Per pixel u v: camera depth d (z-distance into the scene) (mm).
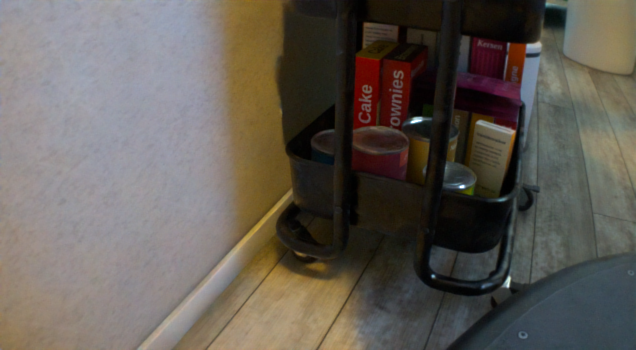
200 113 555
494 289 561
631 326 269
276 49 690
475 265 730
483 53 689
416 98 664
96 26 370
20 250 339
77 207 400
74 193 393
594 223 822
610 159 1069
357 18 478
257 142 703
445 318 631
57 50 337
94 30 370
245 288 687
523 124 701
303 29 756
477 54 694
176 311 579
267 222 770
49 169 359
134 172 468
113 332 474
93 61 379
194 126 550
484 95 615
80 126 384
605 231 798
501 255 607
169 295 568
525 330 279
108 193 437
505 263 590
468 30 435
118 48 404
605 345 258
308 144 680
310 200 619
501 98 609
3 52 285
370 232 812
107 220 442
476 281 562
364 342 597
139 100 451
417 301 664
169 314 574
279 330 615
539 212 861
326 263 740
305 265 735
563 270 336
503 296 608
